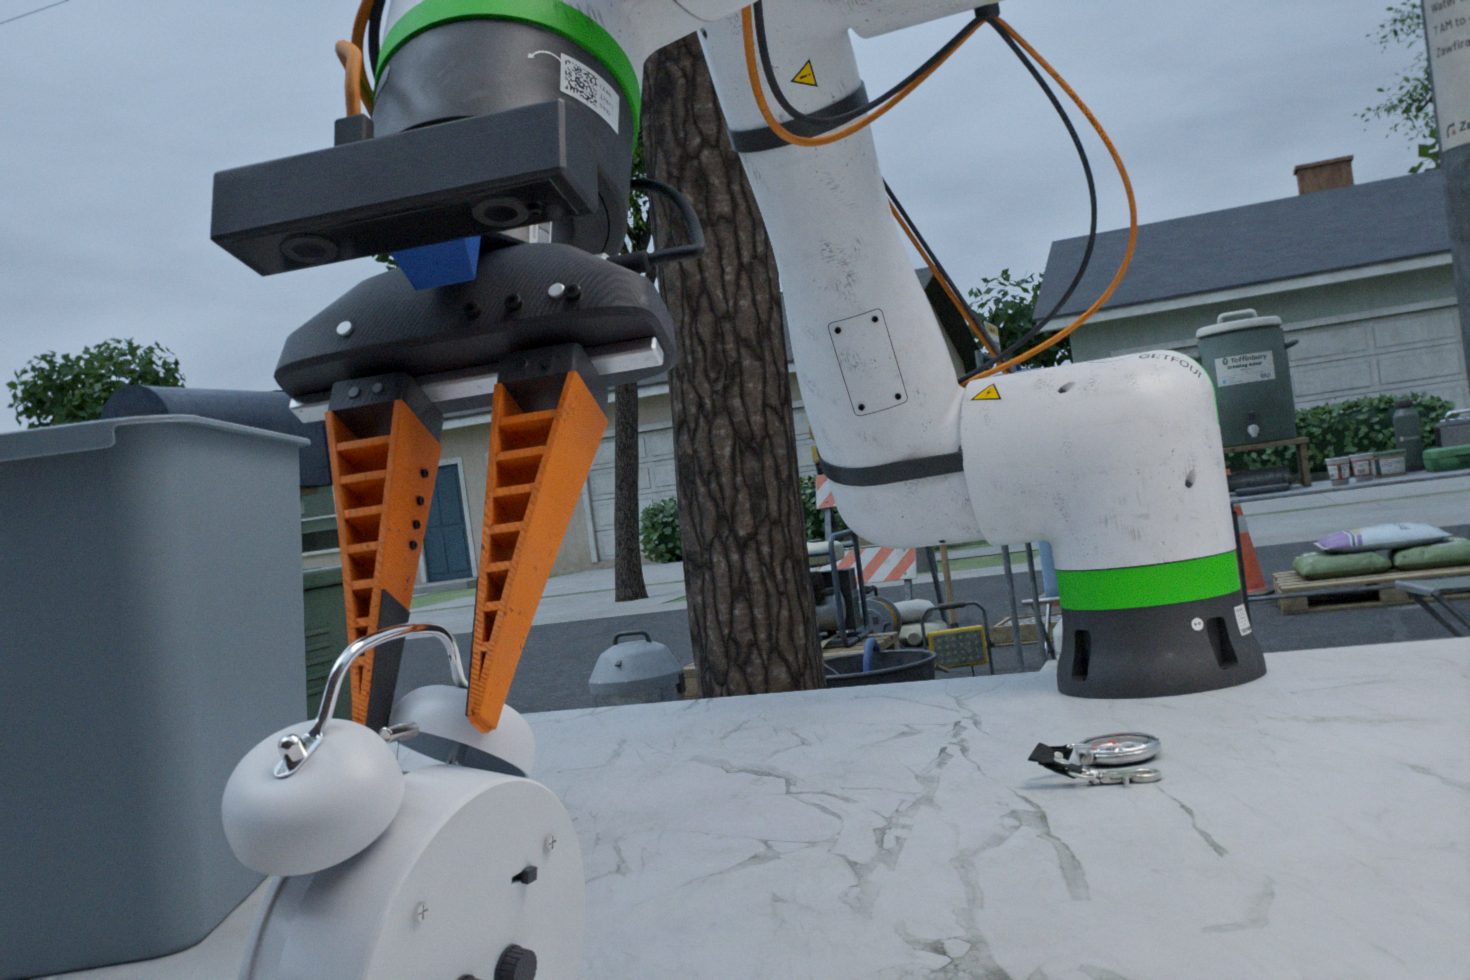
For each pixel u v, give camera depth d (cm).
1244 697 97.0
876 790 83.6
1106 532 103.2
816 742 101.8
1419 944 48.7
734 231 189.5
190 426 71.4
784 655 188.7
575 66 51.1
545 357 46.0
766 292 191.5
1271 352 481.4
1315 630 616.8
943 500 109.2
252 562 81.5
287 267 47.1
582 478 46.5
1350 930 50.8
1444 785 68.3
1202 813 69.0
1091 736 90.8
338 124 46.5
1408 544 689.4
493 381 48.1
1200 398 103.3
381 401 47.2
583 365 46.2
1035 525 107.7
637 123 55.2
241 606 79.0
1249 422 478.8
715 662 191.2
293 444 92.2
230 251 45.9
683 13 55.7
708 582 191.3
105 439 66.5
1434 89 210.1
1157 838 65.7
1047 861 64.4
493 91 49.0
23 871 67.8
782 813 80.9
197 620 71.2
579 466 46.2
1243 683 102.1
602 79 52.1
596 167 45.2
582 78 51.2
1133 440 102.1
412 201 43.5
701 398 189.6
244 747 78.6
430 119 48.5
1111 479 102.7
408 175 43.7
